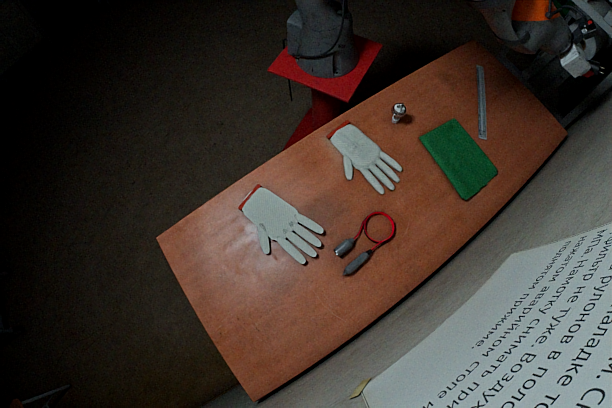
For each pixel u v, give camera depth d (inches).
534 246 13.48
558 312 7.01
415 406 8.62
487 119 32.57
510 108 33.02
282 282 28.01
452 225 28.81
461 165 30.41
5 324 58.53
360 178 30.89
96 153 73.41
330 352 25.77
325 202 30.27
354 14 84.55
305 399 17.93
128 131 74.83
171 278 61.74
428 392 8.92
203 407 47.13
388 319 25.13
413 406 8.70
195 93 77.19
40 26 83.01
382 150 31.79
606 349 4.16
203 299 27.79
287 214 29.36
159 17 90.77
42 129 78.73
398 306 27.33
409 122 32.77
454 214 29.16
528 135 31.70
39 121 80.13
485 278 15.70
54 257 64.39
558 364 5.19
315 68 38.77
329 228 29.42
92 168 71.95
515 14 19.19
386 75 75.82
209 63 80.56
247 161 69.53
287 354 25.87
